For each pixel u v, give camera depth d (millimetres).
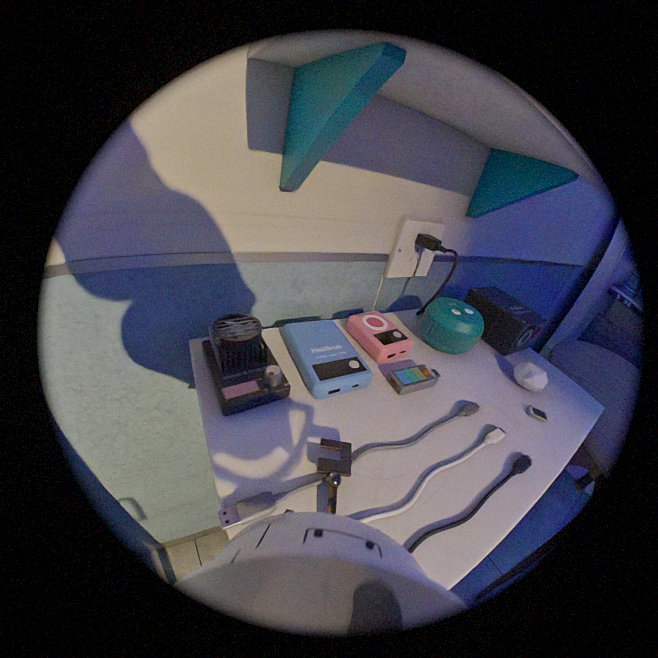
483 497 200
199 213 229
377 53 113
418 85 173
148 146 178
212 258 258
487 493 203
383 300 426
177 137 185
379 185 300
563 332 945
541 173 292
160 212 212
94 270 207
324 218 293
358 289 384
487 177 355
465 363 353
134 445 350
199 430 398
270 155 228
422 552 162
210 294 280
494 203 355
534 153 267
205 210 230
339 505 179
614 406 426
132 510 439
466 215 396
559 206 530
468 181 361
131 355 273
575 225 631
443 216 380
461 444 243
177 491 470
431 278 453
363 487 194
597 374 510
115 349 259
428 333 355
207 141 198
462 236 428
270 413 230
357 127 248
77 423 280
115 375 276
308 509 173
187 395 346
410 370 296
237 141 209
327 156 253
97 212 185
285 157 227
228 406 209
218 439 200
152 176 193
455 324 329
